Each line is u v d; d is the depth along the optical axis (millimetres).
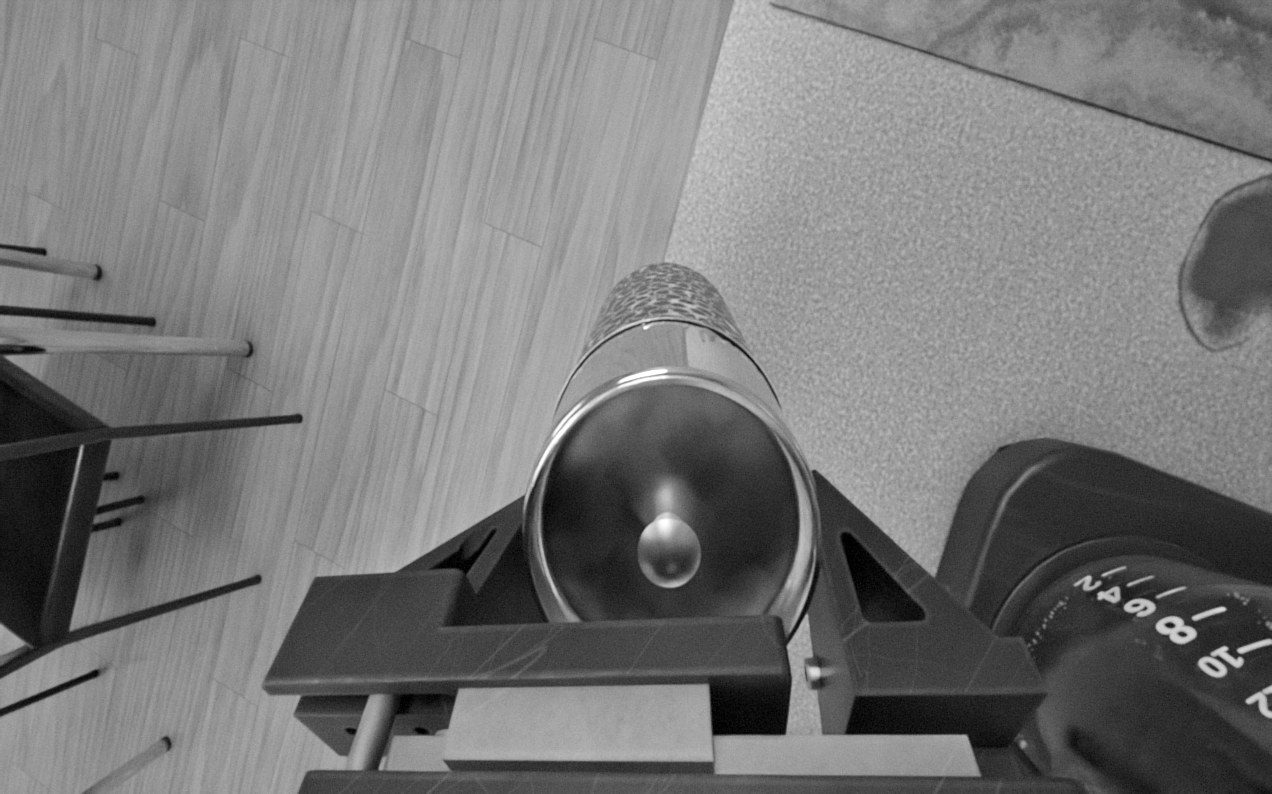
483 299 1335
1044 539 264
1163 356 290
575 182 1280
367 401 1407
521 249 1311
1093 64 289
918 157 310
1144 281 290
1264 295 280
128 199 1532
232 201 1465
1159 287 289
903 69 310
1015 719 88
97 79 1538
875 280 316
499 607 102
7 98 1604
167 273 1515
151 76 1502
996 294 304
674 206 1237
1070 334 298
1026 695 83
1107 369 295
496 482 1345
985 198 304
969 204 305
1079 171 295
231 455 1494
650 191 1246
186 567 1537
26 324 1620
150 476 1550
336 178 1402
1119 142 290
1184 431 289
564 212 1288
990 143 302
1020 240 301
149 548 1560
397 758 77
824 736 69
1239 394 284
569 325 1295
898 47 310
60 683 1642
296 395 1447
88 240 1564
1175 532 253
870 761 66
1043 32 293
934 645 90
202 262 1491
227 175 1466
